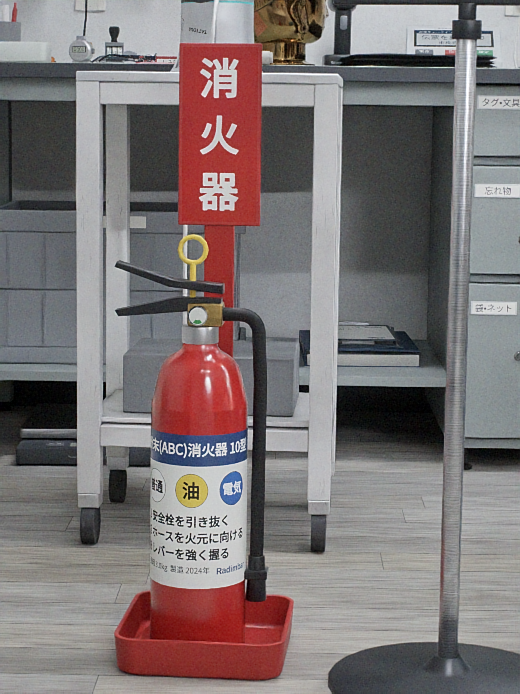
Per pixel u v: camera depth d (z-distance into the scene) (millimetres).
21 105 3967
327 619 2387
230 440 2142
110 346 3023
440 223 3652
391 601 2479
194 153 2237
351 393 4044
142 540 2812
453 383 2049
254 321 2154
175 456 2136
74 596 2483
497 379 3332
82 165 2680
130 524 2919
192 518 2141
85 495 2758
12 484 3217
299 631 2330
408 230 3992
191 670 2126
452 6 3913
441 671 2089
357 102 3262
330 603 2465
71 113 3968
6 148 3901
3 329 3495
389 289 4014
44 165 3987
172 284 2152
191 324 2155
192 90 2225
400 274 4008
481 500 3136
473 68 1995
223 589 2166
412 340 3947
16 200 3816
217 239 2256
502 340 3321
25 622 2354
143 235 3466
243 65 2214
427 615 2412
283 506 3068
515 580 2600
